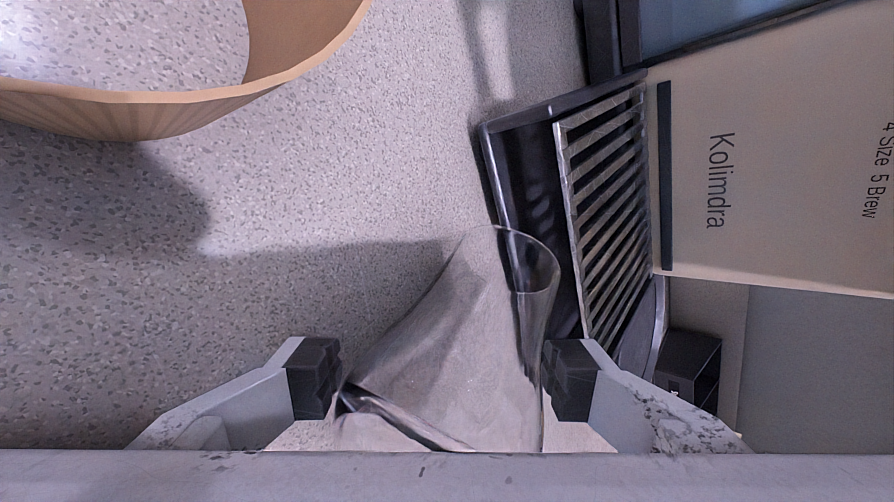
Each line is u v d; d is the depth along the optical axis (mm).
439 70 141
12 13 62
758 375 524
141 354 80
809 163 180
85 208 71
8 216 64
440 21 139
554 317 215
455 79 148
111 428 77
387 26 121
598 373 80
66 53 67
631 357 346
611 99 169
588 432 315
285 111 98
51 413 70
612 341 218
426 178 141
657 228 251
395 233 131
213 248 88
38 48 65
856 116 161
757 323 489
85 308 72
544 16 197
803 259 201
